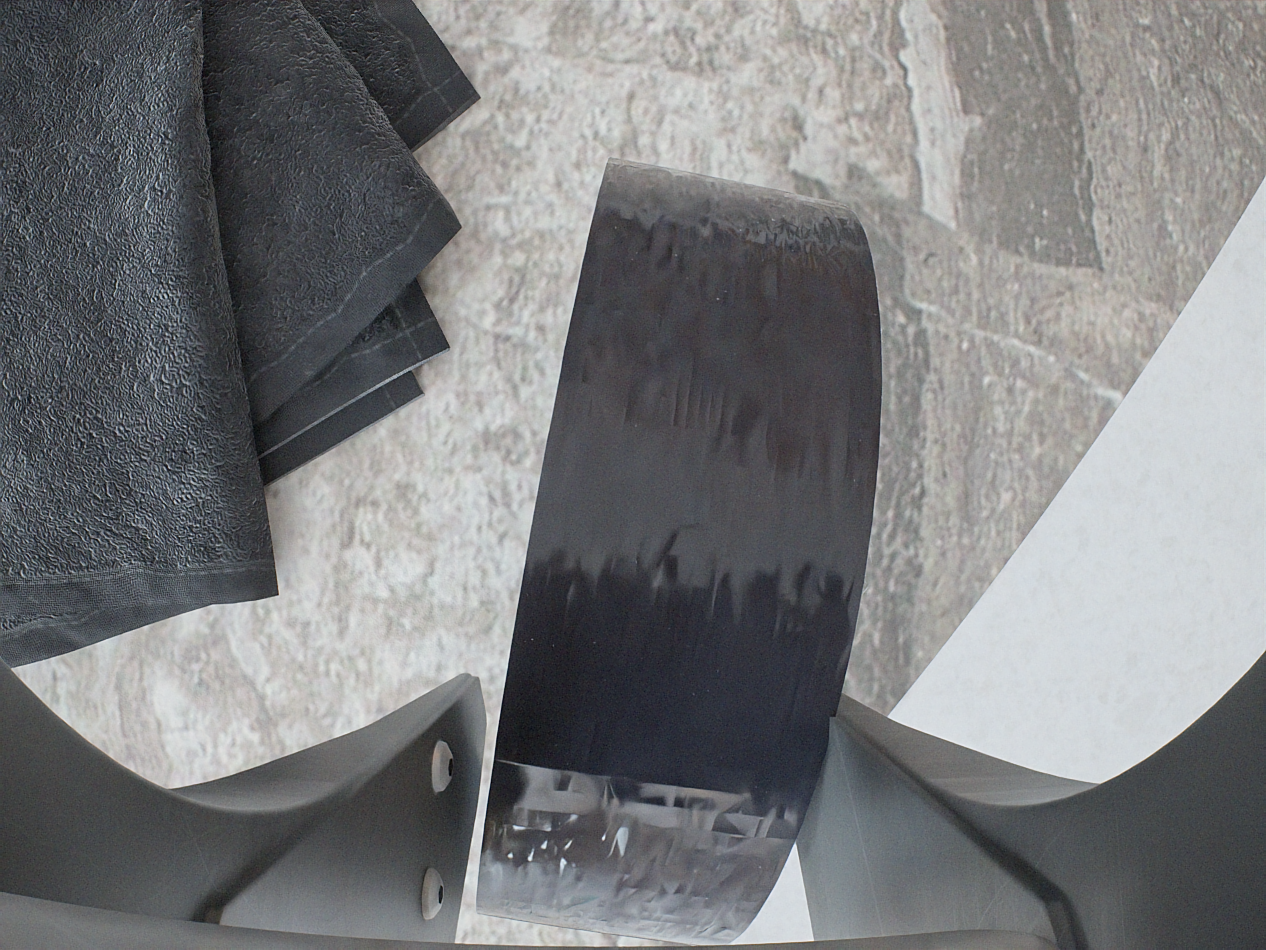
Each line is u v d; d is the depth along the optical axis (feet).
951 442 0.806
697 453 0.371
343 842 0.259
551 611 0.361
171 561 0.710
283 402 0.734
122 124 0.662
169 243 0.663
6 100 0.640
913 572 0.804
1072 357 0.813
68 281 0.669
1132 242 0.818
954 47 0.809
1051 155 0.813
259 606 0.771
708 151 0.795
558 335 0.787
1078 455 0.813
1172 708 0.825
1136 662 0.823
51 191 0.659
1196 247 0.822
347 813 0.264
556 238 0.787
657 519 0.364
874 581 0.802
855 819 0.334
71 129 0.657
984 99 0.810
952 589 0.806
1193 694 0.827
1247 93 0.828
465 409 0.782
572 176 0.788
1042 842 0.192
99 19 0.652
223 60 0.699
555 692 0.365
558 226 0.787
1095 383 0.815
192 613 0.768
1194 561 0.827
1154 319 0.819
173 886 0.167
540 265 0.786
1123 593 0.822
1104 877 0.164
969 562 0.807
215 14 0.700
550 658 0.363
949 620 0.806
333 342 0.730
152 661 0.765
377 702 0.777
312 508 0.774
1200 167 0.823
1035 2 0.814
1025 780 0.263
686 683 0.366
